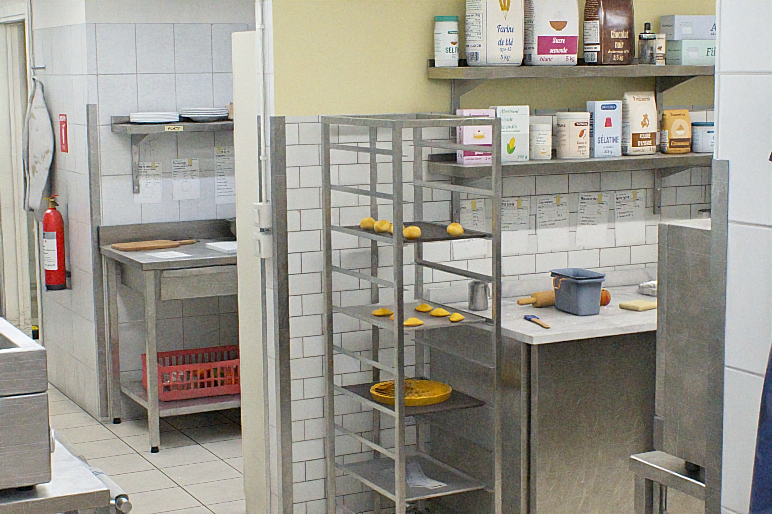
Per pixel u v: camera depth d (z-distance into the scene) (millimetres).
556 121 5267
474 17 4848
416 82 4971
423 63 4975
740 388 2350
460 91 4995
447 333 4963
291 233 4812
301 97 4771
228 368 7058
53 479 2943
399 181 4276
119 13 6820
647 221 5522
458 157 4939
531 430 4564
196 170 7096
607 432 4672
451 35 4875
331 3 4783
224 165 7163
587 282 4767
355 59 4849
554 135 5270
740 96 2299
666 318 3124
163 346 7123
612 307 4968
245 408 5428
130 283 6743
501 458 4692
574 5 5006
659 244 3130
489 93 5116
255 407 5332
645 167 5137
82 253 7099
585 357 4594
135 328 7043
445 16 4864
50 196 7254
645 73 5088
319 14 4767
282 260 4805
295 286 4842
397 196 4279
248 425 5412
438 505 4888
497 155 4429
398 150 4262
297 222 4817
